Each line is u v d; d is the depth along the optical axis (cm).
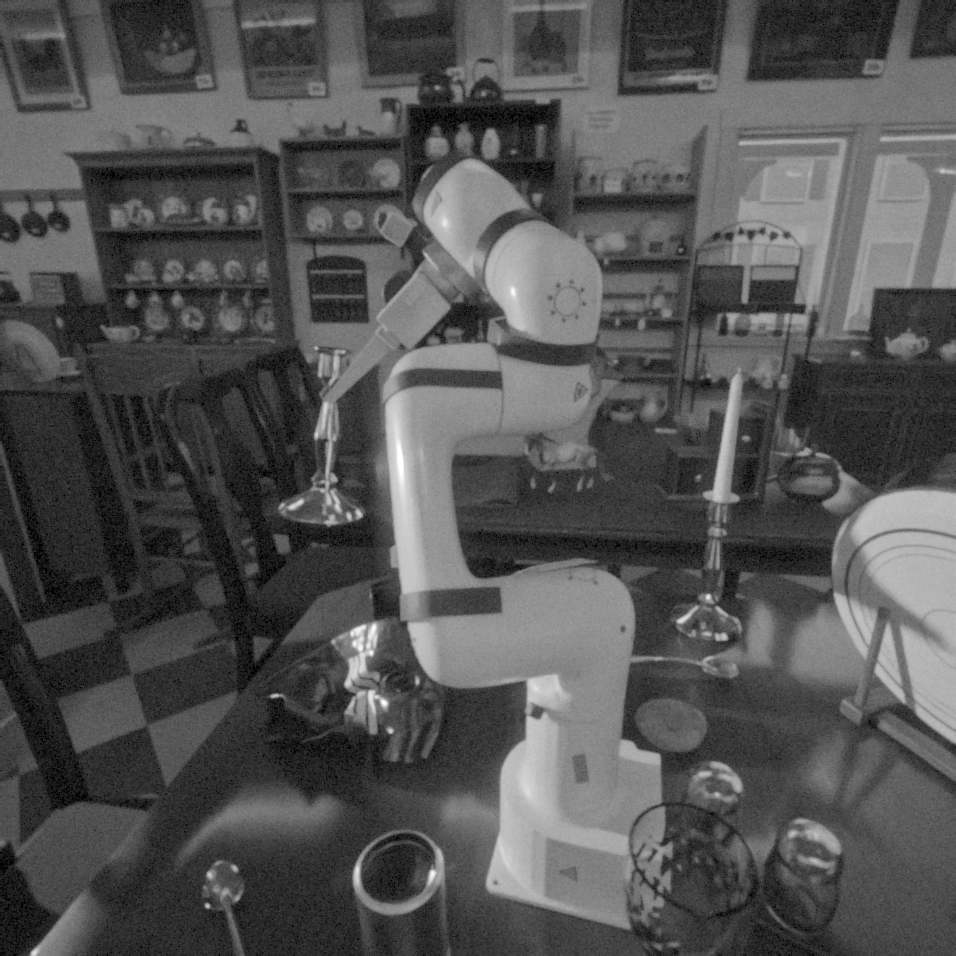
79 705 182.4
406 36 339.8
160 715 178.1
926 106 320.9
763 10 313.1
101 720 176.1
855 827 55.8
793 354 365.9
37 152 390.6
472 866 52.0
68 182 394.5
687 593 249.1
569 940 46.1
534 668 42.0
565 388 47.2
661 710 69.4
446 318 389.2
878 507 62.2
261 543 163.0
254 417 171.3
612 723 45.9
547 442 143.0
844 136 338.9
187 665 201.7
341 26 345.1
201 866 52.0
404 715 64.8
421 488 42.4
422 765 63.0
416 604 41.0
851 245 347.4
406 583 42.7
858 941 46.1
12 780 154.7
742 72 328.1
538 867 48.0
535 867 48.2
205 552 265.2
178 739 168.7
